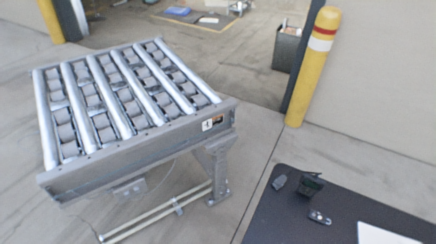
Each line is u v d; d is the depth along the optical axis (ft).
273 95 8.888
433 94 5.787
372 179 6.329
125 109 4.211
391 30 5.429
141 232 4.998
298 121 7.431
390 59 5.776
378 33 5.578
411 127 6.483
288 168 3.335
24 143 6.556
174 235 4.995
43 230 4.895
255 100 8.597
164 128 3.489
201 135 4.194
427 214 5.652
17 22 12.295
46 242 4.729
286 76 9.941
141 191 3.904
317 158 6.766
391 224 2.803
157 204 5.483
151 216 5.266
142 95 4.157
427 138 6.457
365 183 6.222
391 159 6.889
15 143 6.537
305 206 2.921
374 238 2.655
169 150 3.980
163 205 5.274
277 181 3.080
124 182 3.715
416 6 4.986
